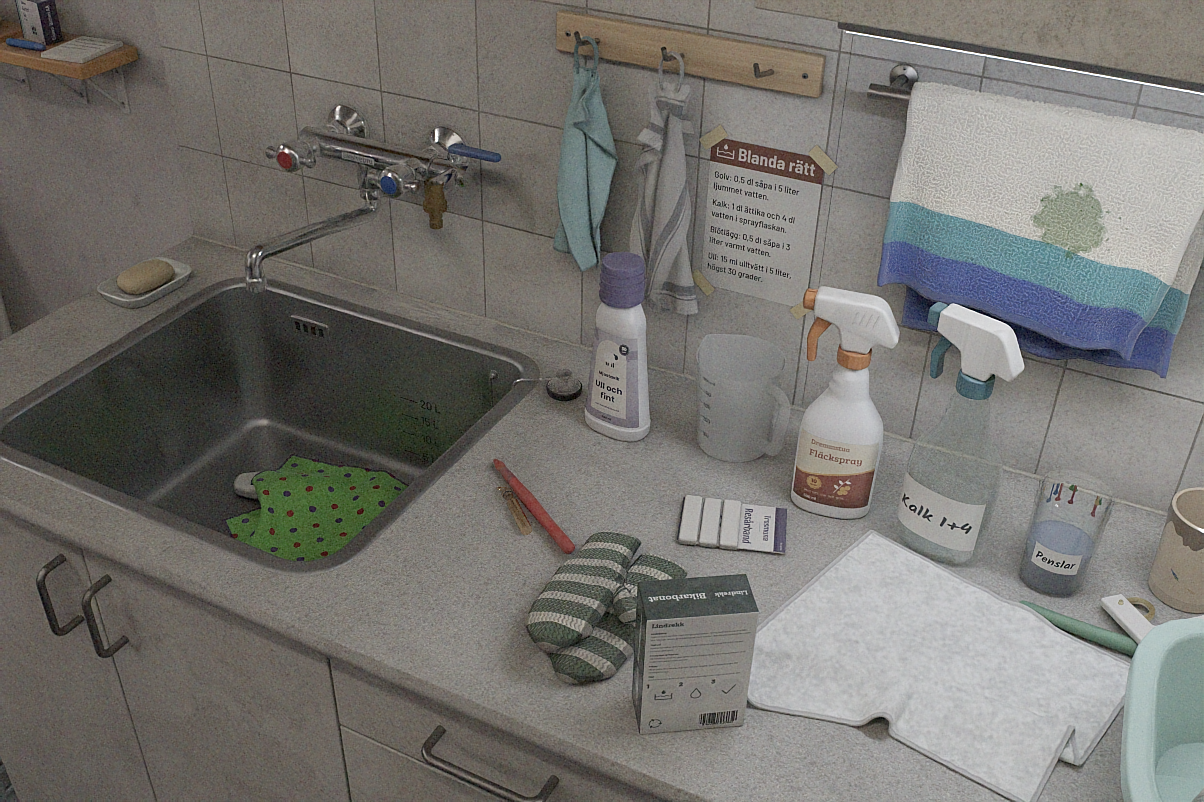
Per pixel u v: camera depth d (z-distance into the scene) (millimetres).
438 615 1164
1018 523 1305
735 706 1040
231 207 1775
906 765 1024
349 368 1708
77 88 1809
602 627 1128
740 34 1279
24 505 1285
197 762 1456
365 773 1279
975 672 1111
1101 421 1306
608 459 1385
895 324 1191
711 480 1357
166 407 1659
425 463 1728
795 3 907
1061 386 1308
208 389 1728
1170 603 1194
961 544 1222
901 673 1088
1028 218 1159
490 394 1589
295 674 1244
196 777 1479
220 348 1730
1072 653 1138
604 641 1112
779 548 1252
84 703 1526
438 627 1150
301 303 1693
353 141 1508
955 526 1212
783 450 1409
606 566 1169
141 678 1414
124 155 1841
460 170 1449
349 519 1648
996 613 1182
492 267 1600
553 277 1560
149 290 1683
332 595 1183
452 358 1607
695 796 994
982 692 1093
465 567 1223
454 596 1187
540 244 1543
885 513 1315
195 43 1646
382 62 1515
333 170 1645
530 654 1123
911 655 1131
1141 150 1074
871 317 1176
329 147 1519
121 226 1929
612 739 1041
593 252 1457
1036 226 1161
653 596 991
